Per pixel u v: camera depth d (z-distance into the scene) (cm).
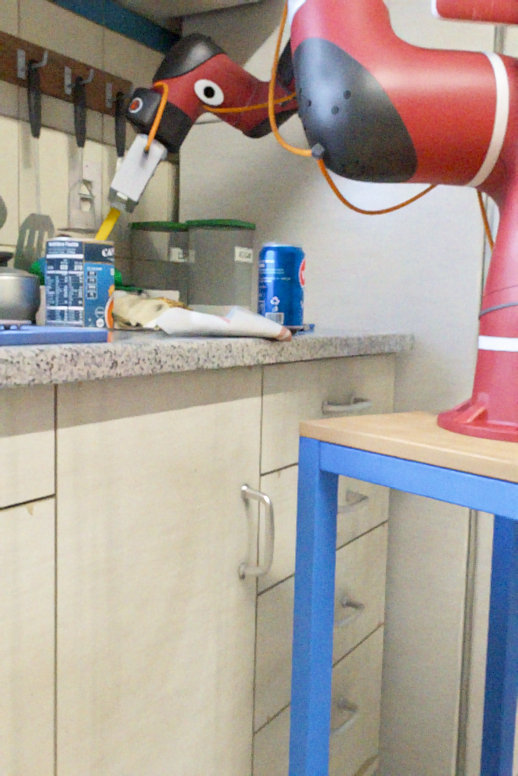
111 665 78.4
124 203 126.9
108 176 150.3
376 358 131.0
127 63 152.6
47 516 69.5
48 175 137.4
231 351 87.4
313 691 86.5
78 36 141.1
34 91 127.3
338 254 145.6
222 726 97.3
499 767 108.3
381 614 141.3
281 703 110.4
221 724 97.1
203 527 90.7
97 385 73.8
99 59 146.0
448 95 79.9
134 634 81.2
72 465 71.8
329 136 81.3
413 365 140.3
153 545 82.9
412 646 144.0
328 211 146.0
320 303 148.0
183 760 90.5
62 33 137.9
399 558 144.0
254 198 153.2
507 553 105.9
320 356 106.3
